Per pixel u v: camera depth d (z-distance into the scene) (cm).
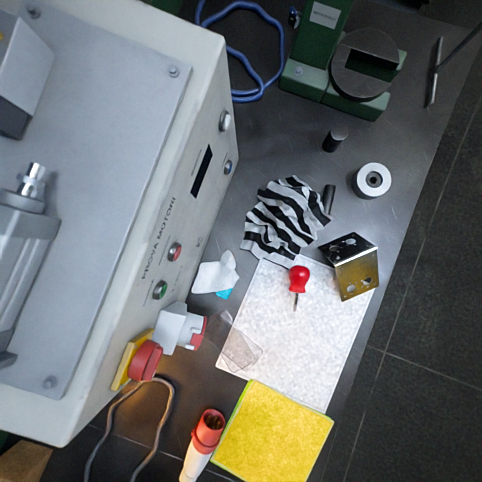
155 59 25.4
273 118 58.5
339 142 53.0
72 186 25.0
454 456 142.5
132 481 54.7
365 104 54.0
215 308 57.0
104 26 26.4
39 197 25.0
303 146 58.2
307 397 55.7
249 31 59.3
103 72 25.4
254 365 56.0
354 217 57.5
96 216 24.9
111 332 25.4
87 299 24.6
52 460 56.1
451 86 58.4
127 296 25.8
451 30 58.9
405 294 145.8
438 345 144.6
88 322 24.5
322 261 57.2
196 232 44.0
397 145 58.1
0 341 23.4
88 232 24.8
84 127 25.2
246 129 58.5
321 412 55.6
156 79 25.3
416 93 58.5
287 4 59.5
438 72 56.7
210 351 56.7
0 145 25.2
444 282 145.9
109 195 24.9
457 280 145.9
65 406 25.0
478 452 142.5
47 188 25.0
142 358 31.3
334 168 58.0
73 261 24.7
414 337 144.9
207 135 31.5
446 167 148.3
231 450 55.4
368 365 144.5
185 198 32.1
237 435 55.5
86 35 25.5
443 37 58.8
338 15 43.0
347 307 56.4
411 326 145.1
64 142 25.2
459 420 143.1
